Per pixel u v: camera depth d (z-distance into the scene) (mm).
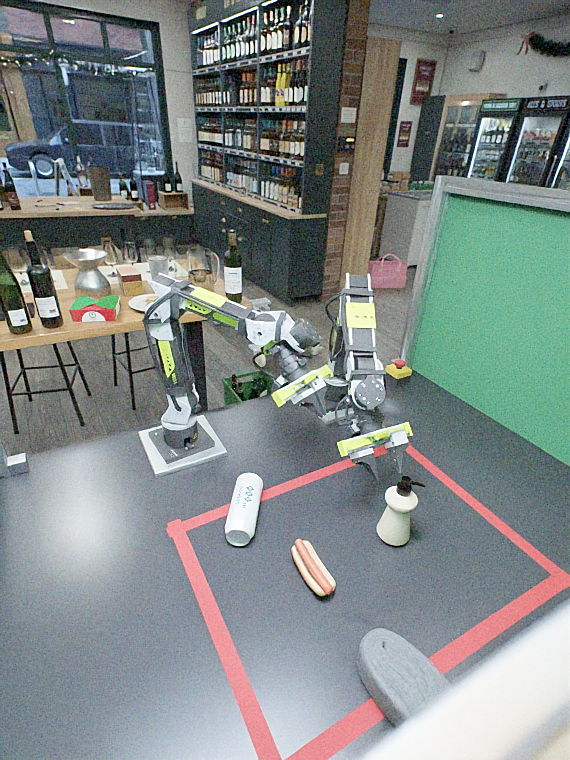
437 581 883
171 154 6436
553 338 1170
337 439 1270
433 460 1206
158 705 681
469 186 1255
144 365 3222
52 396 2817
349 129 3795
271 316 980
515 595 866
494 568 916
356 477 1134
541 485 1140
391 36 7185
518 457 1234
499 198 1176
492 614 830
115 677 713
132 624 785
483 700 104
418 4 5795
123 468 1129
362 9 3391
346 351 986
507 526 1015
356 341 1004
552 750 104
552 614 837
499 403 1362
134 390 2918
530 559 941
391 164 8345
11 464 1078
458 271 1386
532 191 1098
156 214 6000
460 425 1357
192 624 788
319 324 4038
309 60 3391
